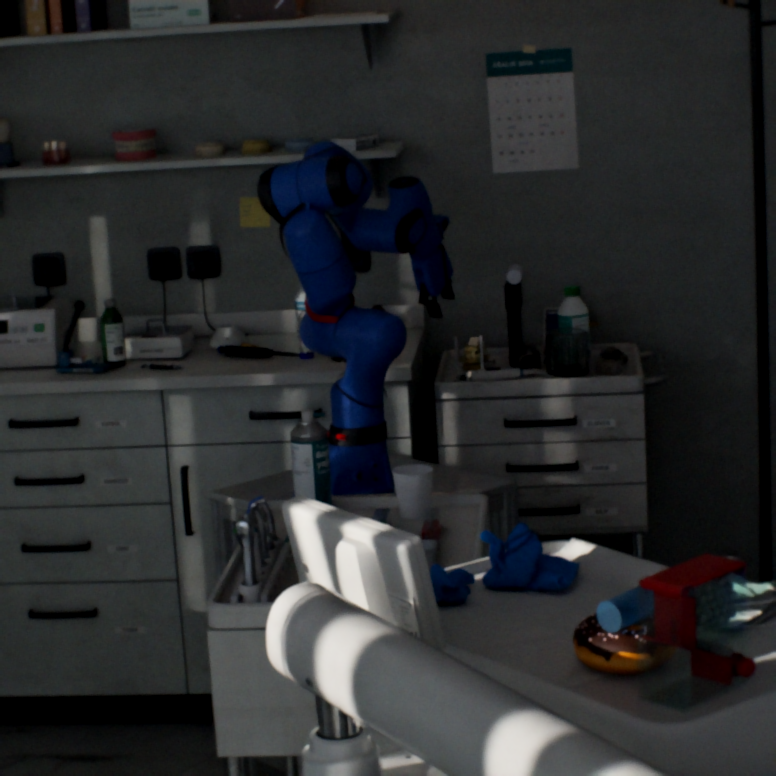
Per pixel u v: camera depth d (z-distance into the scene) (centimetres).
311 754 184.9
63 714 480.5
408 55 479.4
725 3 449.9
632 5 472.2
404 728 171.6
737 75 473.8
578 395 450.2
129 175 491.8
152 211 493.3
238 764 295.4
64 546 460.3
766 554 467.2
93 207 494.3
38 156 492.6
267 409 452.2
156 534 461.2
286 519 208.6
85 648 469.1
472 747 164.9
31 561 465.3
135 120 488.6
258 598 292.5
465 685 168.2
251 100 485.1
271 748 293.0
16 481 458.2
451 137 483.0
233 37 482.0
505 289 474.2
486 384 450.2
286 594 184.9
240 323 495.7
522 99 479.2
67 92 488.4
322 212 396.2
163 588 464.0
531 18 474.9
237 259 494.2
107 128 489.6
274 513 342.8
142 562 463.0
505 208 485.7
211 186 490.7
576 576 221.0
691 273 485.4
